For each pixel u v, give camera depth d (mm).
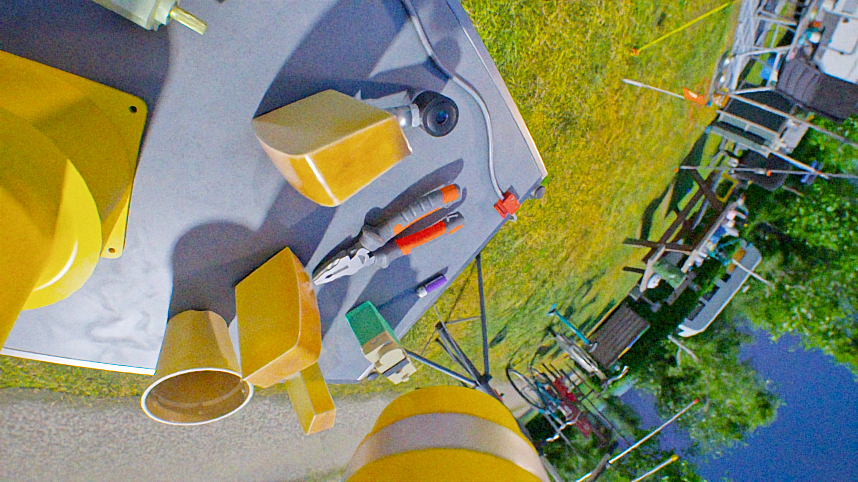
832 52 2216
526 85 1045
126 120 141
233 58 160
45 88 93
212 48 150
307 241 280
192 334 223
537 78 1050
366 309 374
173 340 215
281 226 255
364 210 294
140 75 135
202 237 219
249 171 211
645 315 6432
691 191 4110
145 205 179
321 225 278
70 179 97
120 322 212
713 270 5751
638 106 1569
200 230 214
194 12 132
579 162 1578
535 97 1090
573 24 965
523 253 1878
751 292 21217
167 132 163
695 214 3577
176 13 114
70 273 116
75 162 97
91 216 110
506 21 819
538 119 1195
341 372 459
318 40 181
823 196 9163
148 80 139
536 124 1208
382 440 84
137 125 146
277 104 193
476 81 268
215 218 216
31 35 90
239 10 145
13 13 79
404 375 401
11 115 70
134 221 180
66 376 700
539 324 3185
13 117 71
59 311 174
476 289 1824
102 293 190
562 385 4809
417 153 286
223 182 204
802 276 17649
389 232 301
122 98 133
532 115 1152
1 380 559
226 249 237
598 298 4327
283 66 180
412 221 305
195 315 244
